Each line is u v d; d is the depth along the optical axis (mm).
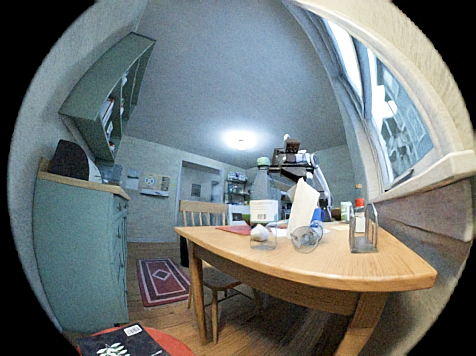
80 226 302
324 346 285
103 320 201
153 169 2630
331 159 2766
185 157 3261
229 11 471
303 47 769
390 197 200
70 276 177
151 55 761
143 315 471
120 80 487
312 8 144
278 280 224
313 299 164
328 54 648
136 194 2291
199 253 456
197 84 1310
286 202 6858
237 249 271
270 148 3112
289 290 202
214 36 715
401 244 125
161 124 2043
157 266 1326
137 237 2150
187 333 442
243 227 626
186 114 1873
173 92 1377
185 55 880
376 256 128
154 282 947
